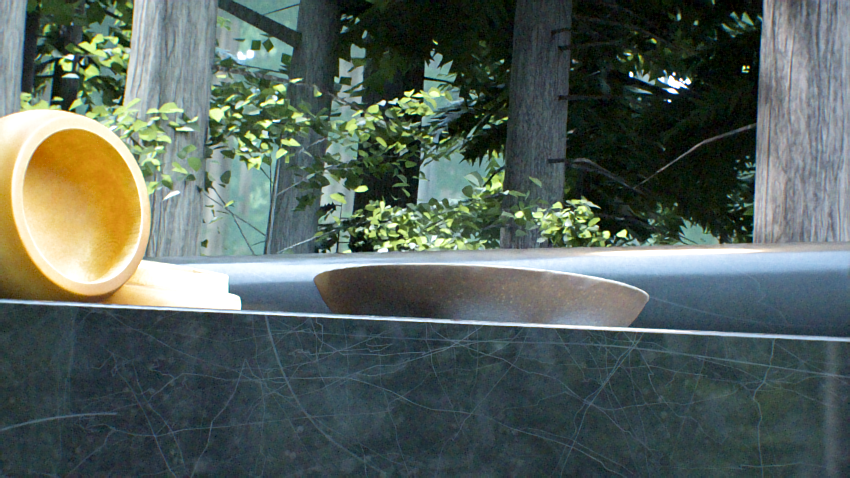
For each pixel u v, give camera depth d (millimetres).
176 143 7851
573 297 632
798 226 6801
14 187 638
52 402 600
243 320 597
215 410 592
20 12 6433
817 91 6889
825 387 566
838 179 6839
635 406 573
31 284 648
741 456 566
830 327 772
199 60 8013
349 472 582
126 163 692
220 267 826
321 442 585
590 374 577
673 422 571
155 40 7945
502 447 577
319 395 588
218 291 732
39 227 702
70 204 714
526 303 627
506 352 582
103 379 600
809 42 6934
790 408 566
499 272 620
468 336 585
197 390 594
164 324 600
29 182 700
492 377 581
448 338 586
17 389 603
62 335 604
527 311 630
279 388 591
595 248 823
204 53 8044
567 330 581
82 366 601
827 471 561
